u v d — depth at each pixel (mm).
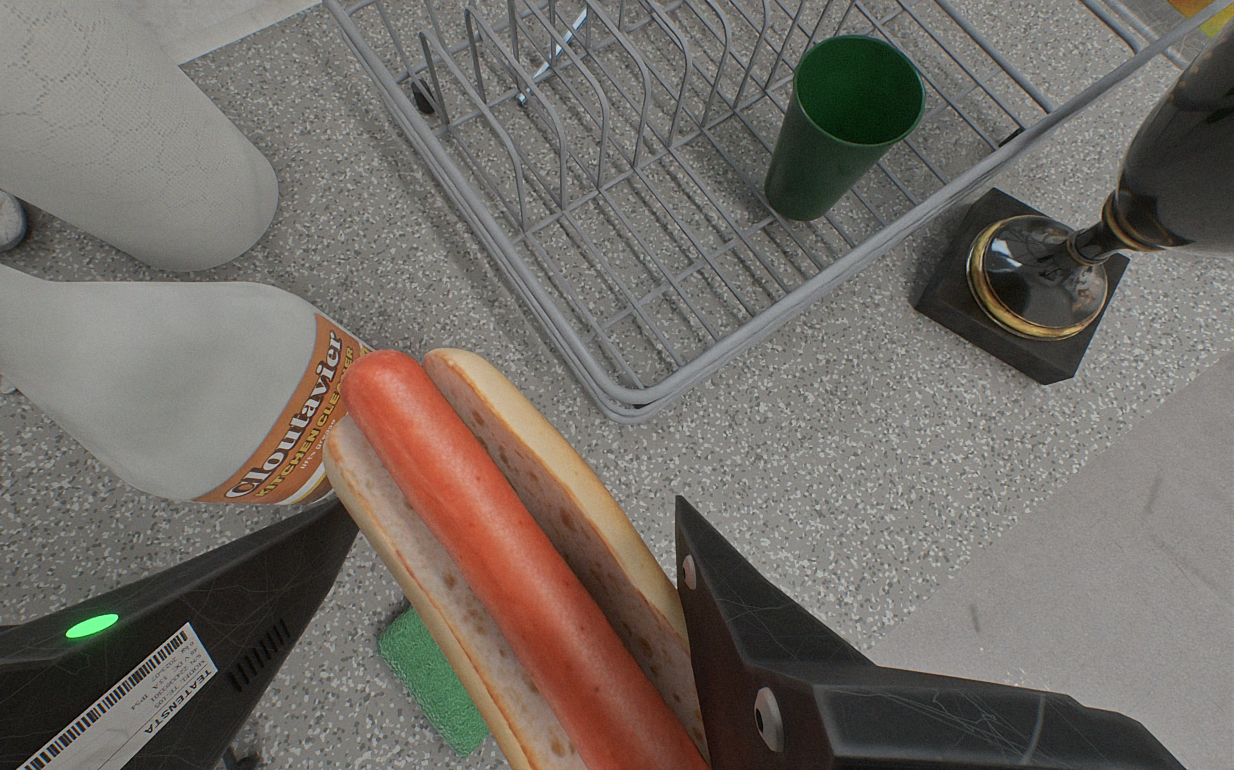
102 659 74
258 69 392
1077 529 1250
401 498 115
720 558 91
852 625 318
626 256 369
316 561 111
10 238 350
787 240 377
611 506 114
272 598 101
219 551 96
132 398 177
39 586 306
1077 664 1180
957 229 385
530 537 107
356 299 354
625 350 353
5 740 66
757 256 348
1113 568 1233
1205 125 211
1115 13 437
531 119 392
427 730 296
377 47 401
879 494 337
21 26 220
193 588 86
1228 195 213
